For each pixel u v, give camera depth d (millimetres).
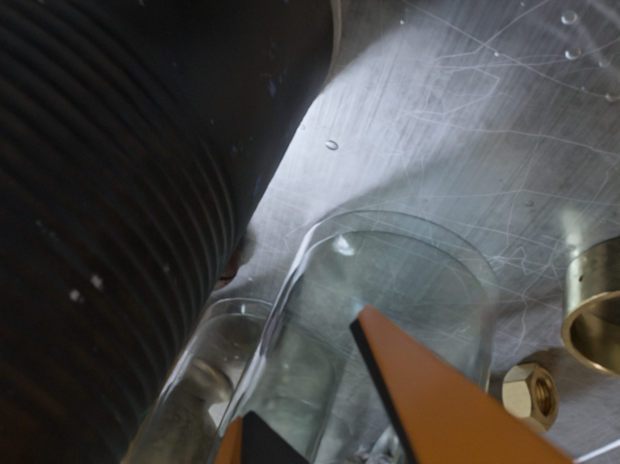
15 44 74
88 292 74
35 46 75
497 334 240
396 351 53
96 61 81
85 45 80
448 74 155
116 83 82
